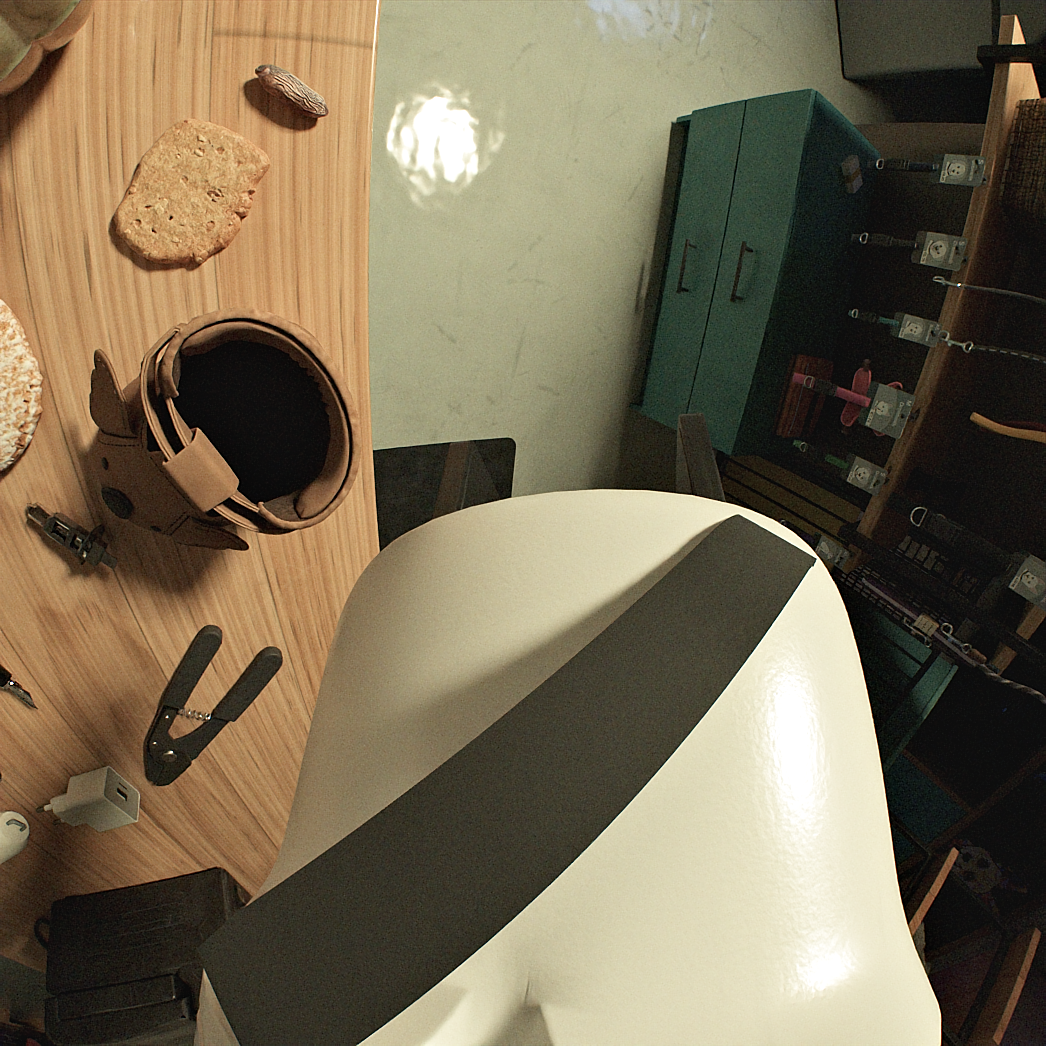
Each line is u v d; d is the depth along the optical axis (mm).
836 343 1183
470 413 1244
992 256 559
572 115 888
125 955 245
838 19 919
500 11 673
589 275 1171
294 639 261
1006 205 471
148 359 105
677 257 1135
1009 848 1998
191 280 145
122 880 294
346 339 190
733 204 926
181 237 130
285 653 263
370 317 980
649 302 1308
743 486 1706
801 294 957
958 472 943
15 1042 1553
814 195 803
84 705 207
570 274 1145
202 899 308
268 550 225
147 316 143
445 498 72
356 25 115
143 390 109
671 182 1102
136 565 191
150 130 106
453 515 53
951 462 956
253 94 116
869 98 1173
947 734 5506
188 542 177
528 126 868
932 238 537
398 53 663
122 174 109
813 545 915
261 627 246
